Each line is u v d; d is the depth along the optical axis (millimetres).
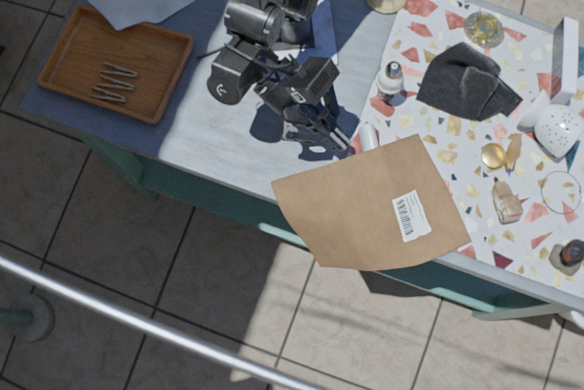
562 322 1731
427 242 975
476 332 1728
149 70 1051
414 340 1726
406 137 1000
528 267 967
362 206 966
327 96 937
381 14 1078
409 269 1550
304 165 1014
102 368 1716
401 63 1050
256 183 1008
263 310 1751
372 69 1052
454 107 1026
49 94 1051
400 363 1712
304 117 910
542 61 1051
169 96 1030
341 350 1723
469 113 1012
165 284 1773
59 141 1877
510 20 1070
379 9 1070
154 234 1805
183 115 1037
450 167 1007
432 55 1054
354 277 1770
